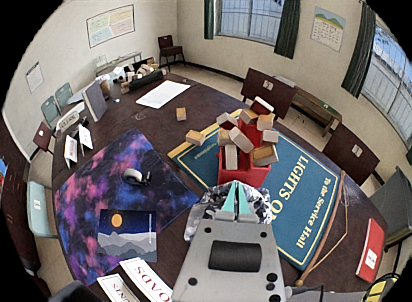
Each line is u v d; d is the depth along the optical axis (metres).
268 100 0.920
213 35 2.184
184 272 0.072
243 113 0.382
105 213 0.341
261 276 0.069
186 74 2.852
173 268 0.278
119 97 0.782
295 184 0.433
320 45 1.126
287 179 0.445
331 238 0.307
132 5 1.329
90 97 0.516
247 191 0.285
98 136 0.548
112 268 0.242
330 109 1.507
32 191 0.283
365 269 0.168
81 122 0.586
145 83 0.851
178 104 0.689
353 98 1.207
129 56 2.010
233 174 0.353
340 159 0.647
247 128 0.395
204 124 0.594
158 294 0.198
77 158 0.462
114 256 0.267
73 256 0.215
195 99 0.721
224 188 0.280
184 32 2.620
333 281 0.208
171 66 3.338
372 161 0.471
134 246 0.298
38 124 1.197
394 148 0.807
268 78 0.849
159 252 0.300
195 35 2.511
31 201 0.240
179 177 0.440
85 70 1.717
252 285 0.063
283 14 1.094
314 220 0.350
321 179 0.445
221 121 0.417
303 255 0.285
